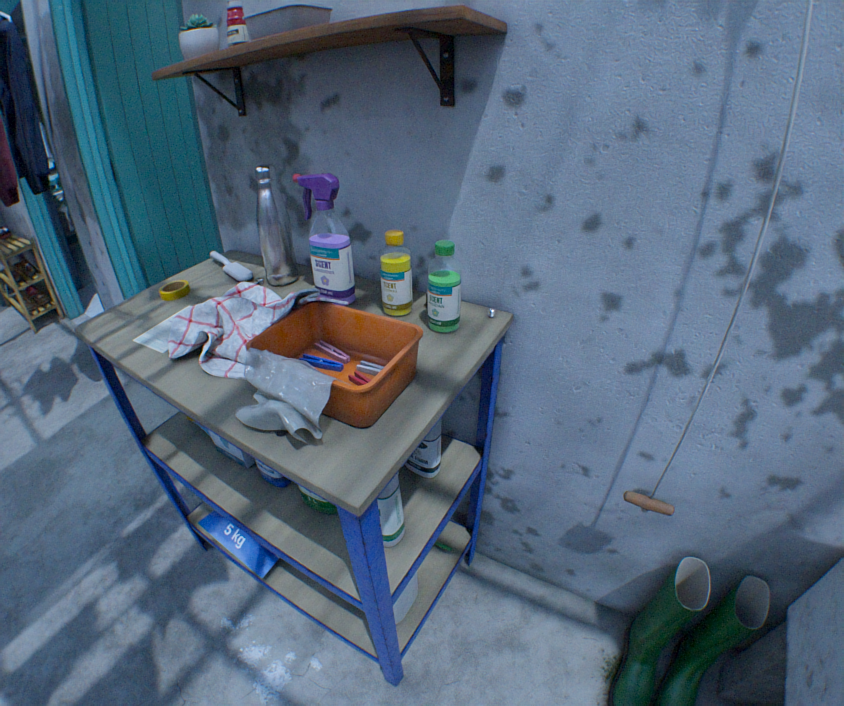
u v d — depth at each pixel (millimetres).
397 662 837
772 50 368
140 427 984
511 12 513
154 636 986
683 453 718
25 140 1228
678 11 405
